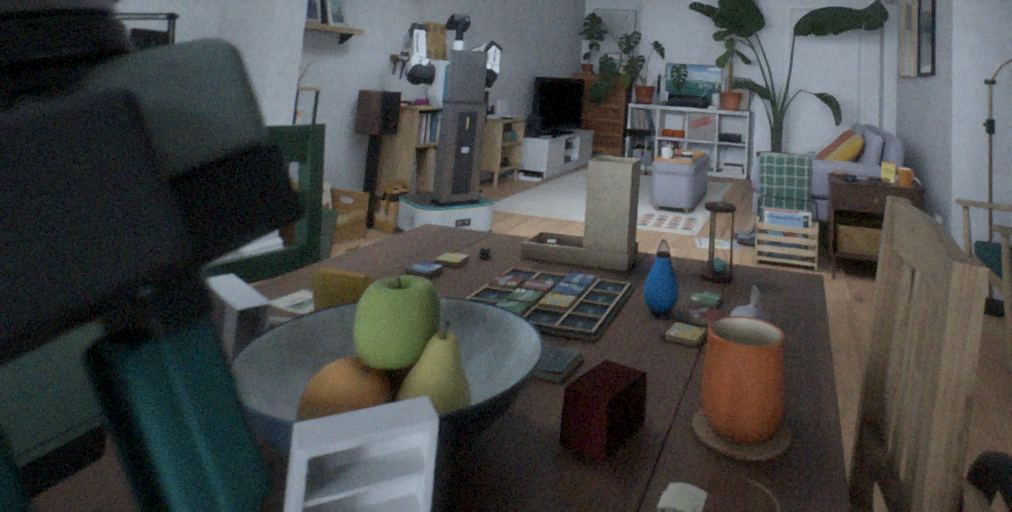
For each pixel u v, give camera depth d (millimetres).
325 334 632
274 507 469
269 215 145
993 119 3292
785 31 7153
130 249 106
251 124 147
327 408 501
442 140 3737
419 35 4019
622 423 582
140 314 130
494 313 679
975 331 620
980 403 2178
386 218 3970
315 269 1014
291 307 851
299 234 1262
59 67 120
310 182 1274
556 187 5828
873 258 3487
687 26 7907
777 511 501
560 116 7043
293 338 604
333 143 4054
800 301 1007
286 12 3232
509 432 591
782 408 598
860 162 4231
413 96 4884
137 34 2541
